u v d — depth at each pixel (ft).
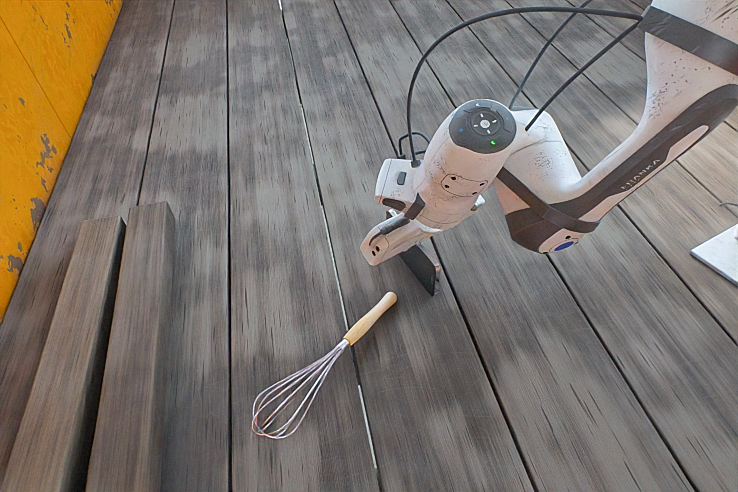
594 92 4.027
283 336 2.526
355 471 2.052
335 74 4.435
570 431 2.129
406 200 2.108
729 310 2.522
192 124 3.961
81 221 3.207
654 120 1.539
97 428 2.059
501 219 3.051
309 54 4.732
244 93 4.268
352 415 2.219
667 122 1.517
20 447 2.019
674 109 1.495
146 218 2.951
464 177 1.814
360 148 3.636
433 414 2.206
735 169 3.282
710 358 2.342
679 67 1.458
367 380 2.335
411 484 2.008
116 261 2.797
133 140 3.834
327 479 2.035
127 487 1.891
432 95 4.110
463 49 4.664
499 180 1.965
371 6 5.476
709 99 1.446
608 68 4.288
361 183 3.354
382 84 4.274
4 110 3.068
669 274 2.698
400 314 2.589
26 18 3.549
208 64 4.676
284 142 3.730
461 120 1.748
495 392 2.289
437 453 2.088
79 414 2.133
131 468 1.939
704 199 3.095
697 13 1.395
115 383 2.199
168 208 3.048
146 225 2.908
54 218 3.238
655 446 2.073
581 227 1.801
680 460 2.033
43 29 3.772
